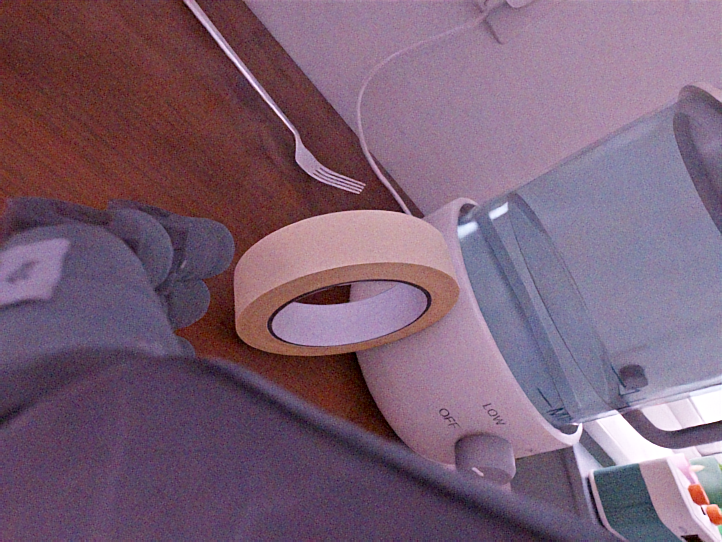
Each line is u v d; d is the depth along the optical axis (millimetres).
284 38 435
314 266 169
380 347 270
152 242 62
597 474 767
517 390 236
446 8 404
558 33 409
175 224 70
